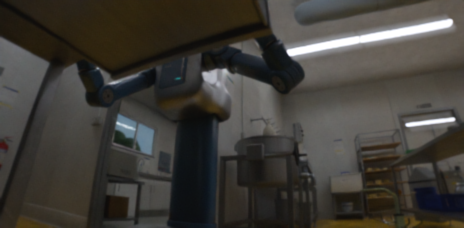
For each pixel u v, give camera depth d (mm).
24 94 2868
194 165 1188
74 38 378
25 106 2866
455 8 2829
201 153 1201
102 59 446
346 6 2563
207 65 1228
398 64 4299
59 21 333
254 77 990
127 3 310
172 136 6398
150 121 5607
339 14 2655
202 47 398
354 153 4710
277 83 856
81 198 1998
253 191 2709
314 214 3300
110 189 3510
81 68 846
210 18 346
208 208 1091
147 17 340
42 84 567
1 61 2620
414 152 1983
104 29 361
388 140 4476
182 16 341
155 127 5772
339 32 3588
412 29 3216
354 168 4599
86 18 333
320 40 3825
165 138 6086
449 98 4171
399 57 4071
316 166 4974
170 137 6303
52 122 2852
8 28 467
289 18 3381
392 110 4647
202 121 1274
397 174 4164
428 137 7851
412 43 3639
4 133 2575
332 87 5429
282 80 818
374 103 4882
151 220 3736
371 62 4323
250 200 2210
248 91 3070
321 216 4518
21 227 1762
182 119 1316
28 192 2530
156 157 5628
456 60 3990
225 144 2106
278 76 822
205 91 1149
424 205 2272
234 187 2168
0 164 2390
